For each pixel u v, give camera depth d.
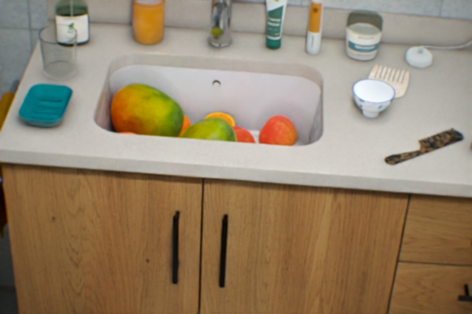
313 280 2.122
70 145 1.968
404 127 2.060
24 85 2.123
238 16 2.301
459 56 2.285
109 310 2.214
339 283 2.122
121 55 2.231
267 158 1.961
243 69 2.248
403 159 1.969
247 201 2.012
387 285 2.117
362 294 2.136
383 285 2.118
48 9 2.321
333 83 2.174
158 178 1.994
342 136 2.027
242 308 2.183
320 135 2.089
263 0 2.293
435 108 2.118
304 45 2.290
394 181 1.932
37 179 2.016
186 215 2.043
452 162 1.975
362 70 2.220
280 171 1.936
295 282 2.129
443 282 2.103
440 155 1.991
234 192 2.001
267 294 2.154
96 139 1.987
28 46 2.403
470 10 2.269
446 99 2.146
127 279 2.156
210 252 2.096
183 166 1.945
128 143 1.981
